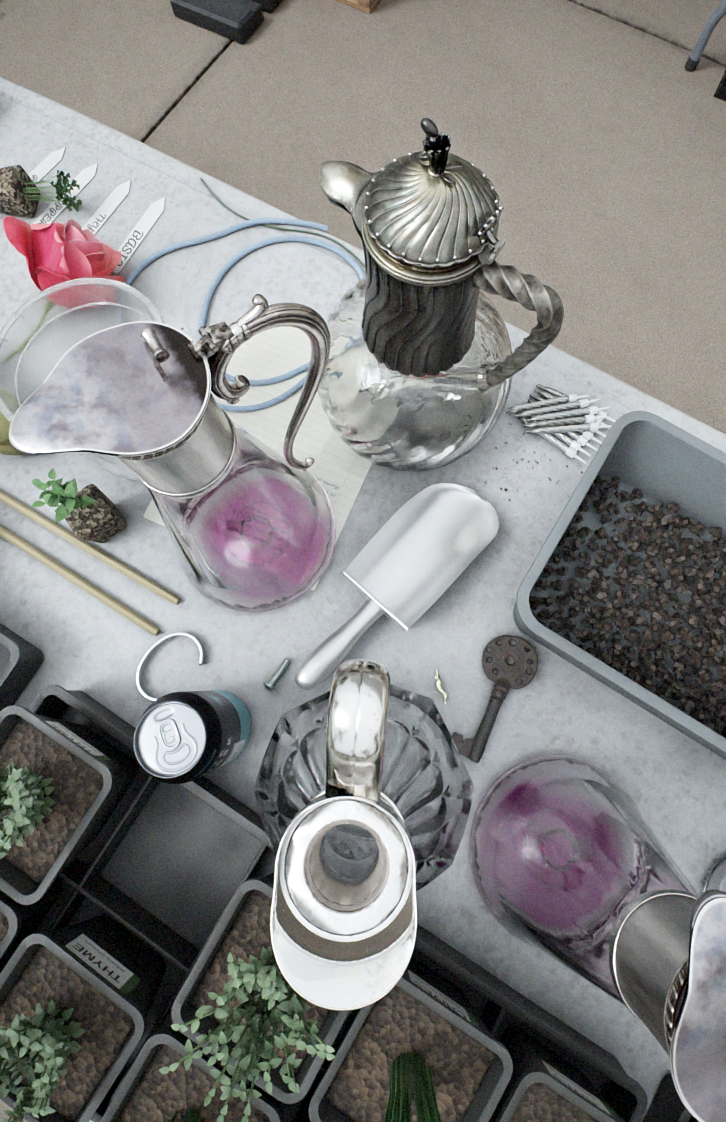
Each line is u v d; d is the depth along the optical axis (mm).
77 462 505
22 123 599
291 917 185
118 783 386
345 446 507
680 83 1560
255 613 473
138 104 1549
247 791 440
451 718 453
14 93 610
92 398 240
